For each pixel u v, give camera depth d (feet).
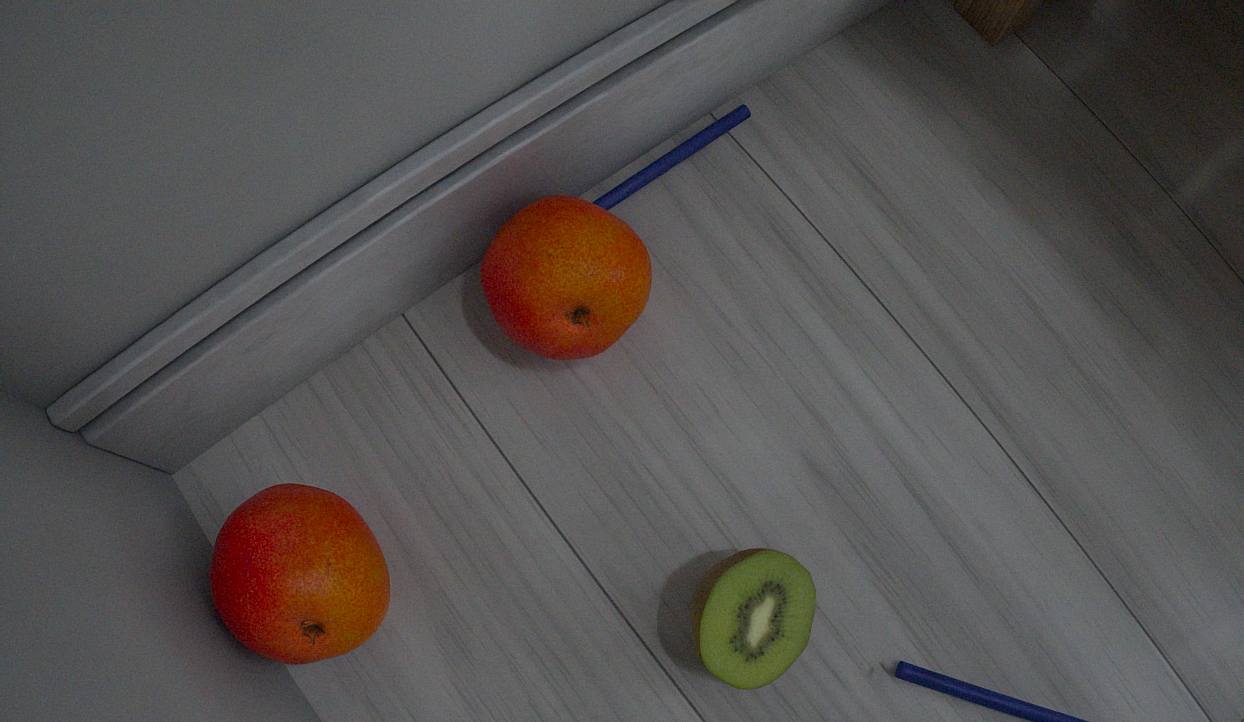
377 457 1.275
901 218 1.406
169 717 0.782
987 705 1.158
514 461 1.277
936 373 1.327
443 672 1.185
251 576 0.991
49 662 0.649
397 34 0.859
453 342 1.329
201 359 1.052
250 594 0.987
